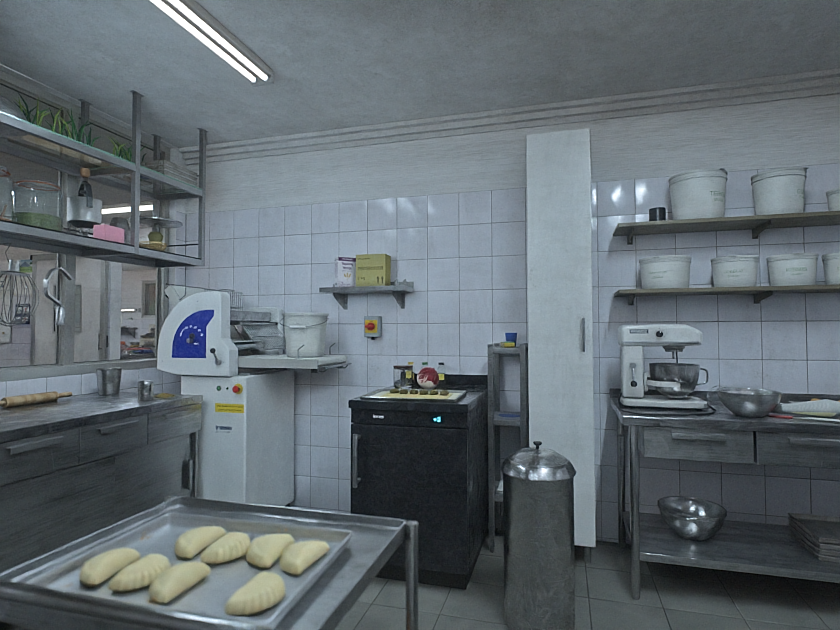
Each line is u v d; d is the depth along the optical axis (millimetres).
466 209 3082
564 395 2551
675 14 2077
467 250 3073
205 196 3256
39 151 2544
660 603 2171
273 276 3434
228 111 2987
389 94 2777
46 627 685
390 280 3154
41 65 2463
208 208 3599
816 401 2157
